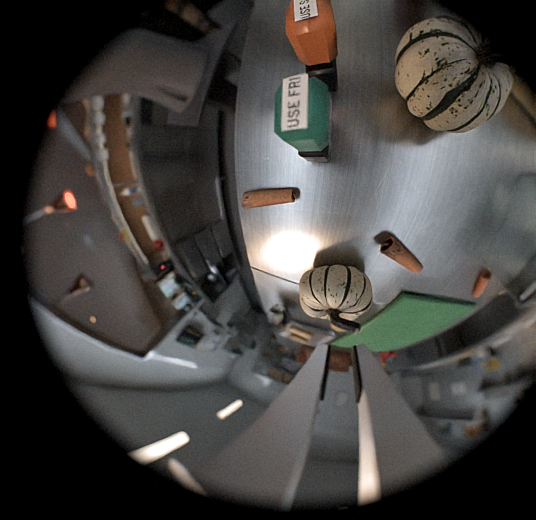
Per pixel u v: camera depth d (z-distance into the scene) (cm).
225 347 172.3
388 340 23.8
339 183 11.6
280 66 5.3
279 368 232.9
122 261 220.1
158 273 75.3
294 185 13.4
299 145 6.2
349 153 9.6
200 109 14.5
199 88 10.7
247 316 270.4
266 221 17.5
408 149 7.0
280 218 16.4
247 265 192.6
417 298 13.5
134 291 200.4
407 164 7.8
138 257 53.9
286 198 12.7
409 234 11.1
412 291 14.5
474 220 5.8
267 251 20.8
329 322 28.3
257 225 18.5
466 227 6.8
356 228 13.4
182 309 104.3
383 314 17.9
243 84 7.2
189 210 83.5
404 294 14.6
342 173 10.9
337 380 118.7
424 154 6.4
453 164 5.1
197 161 72.7
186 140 54.1
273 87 7.2
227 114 75.0
